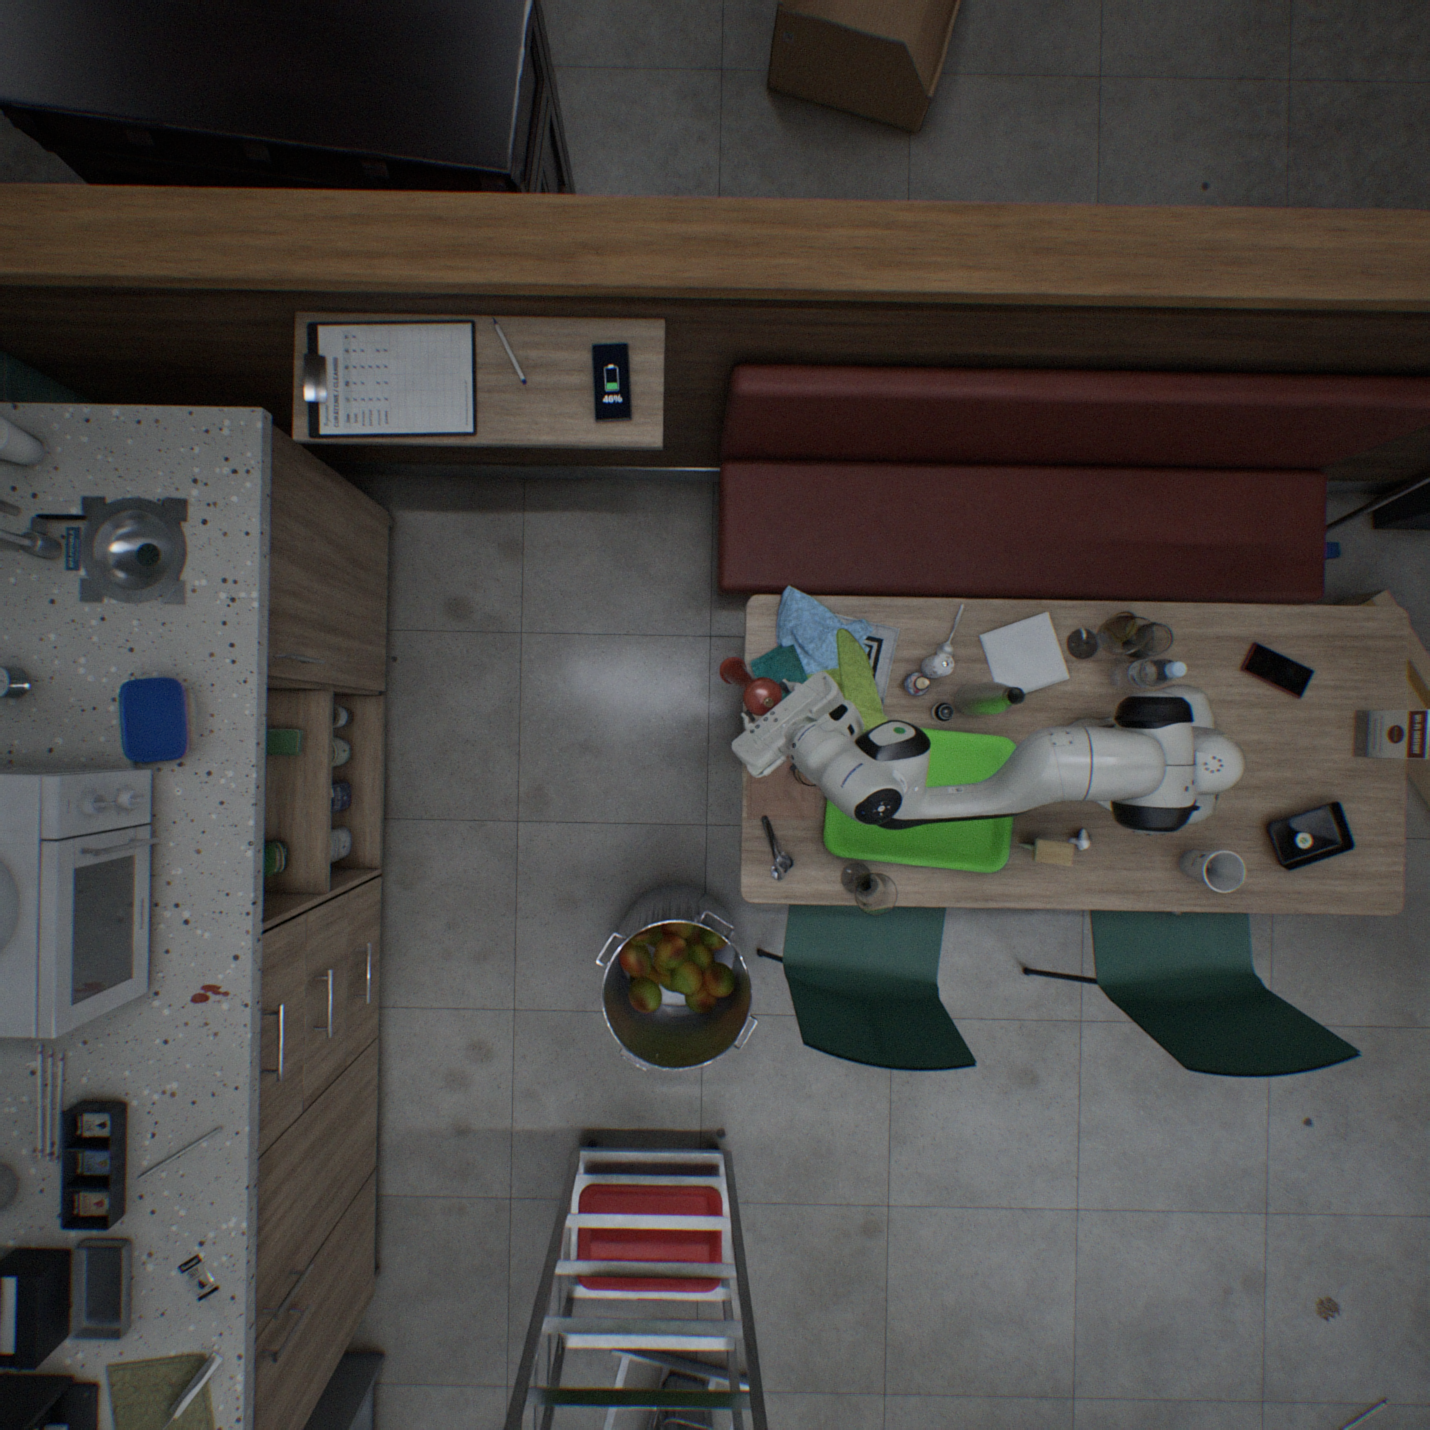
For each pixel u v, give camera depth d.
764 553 2.127
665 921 2.095
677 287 1.430
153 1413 1.674
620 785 2.577
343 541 2.142
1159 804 1.200
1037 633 1.832
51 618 1.677
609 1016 2.134
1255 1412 2.577
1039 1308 2.577
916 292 1.431
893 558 2.127
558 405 1.577
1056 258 1.427
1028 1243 2.577
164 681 1.623
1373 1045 2.577
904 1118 2.577
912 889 1.837
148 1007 1.677
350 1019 2.250
